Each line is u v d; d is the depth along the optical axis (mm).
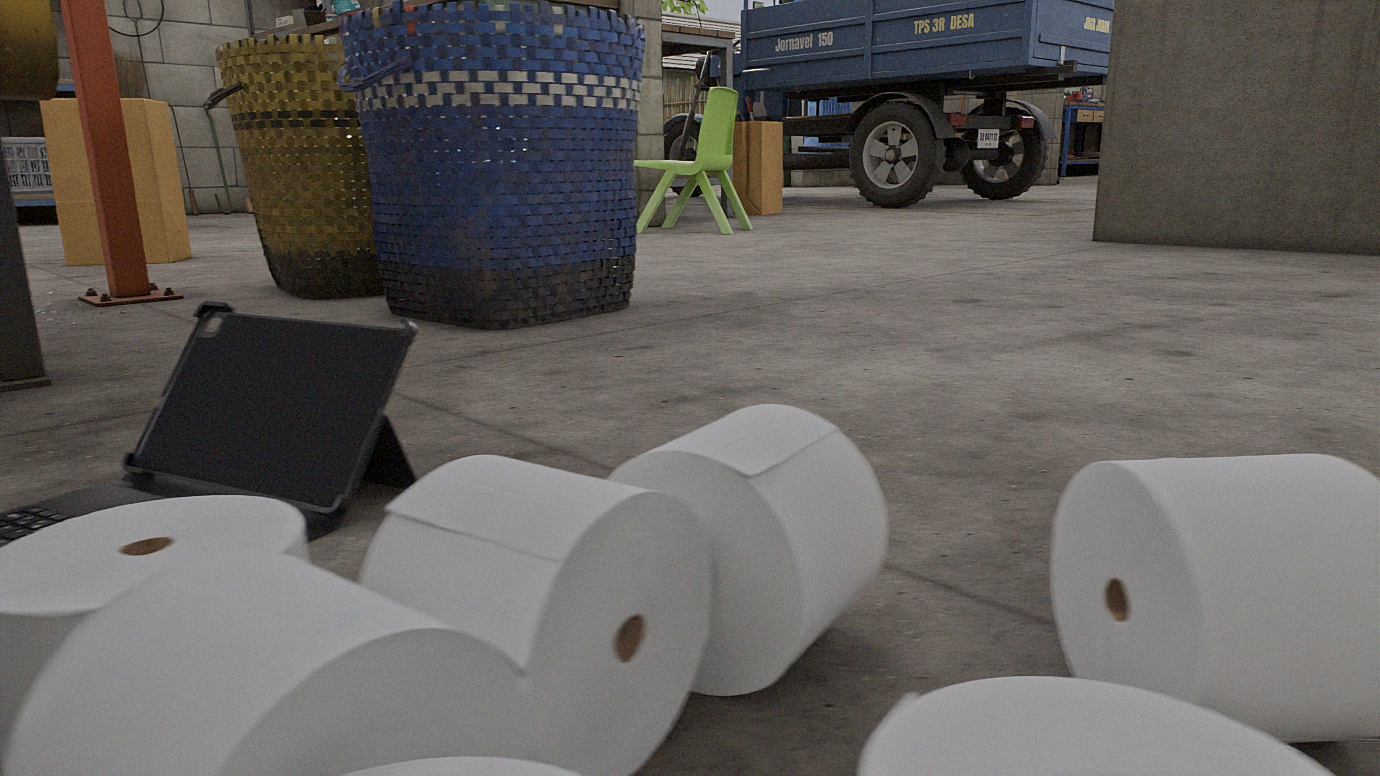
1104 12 4563
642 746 404
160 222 2527
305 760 253
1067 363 1180
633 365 1202
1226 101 2527
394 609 295
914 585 573
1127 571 407
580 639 360
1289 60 2410
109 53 1746
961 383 1083
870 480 486
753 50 5258
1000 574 587
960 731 263
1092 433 882
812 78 5001
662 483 445
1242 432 879
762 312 1605
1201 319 1479
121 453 861
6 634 348
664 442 871
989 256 2454
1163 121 2647
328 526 674
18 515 695
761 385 1086
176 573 310
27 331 1125
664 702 415
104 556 394
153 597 298
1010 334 1377
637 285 1976
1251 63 2471
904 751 255
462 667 294
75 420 975
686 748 418
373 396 713
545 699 346
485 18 1327
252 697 248
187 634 277
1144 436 871
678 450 436
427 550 377
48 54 1129
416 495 400
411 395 1061
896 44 4590
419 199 1442
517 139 1395
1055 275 2046
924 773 246
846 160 5394
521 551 357
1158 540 382
